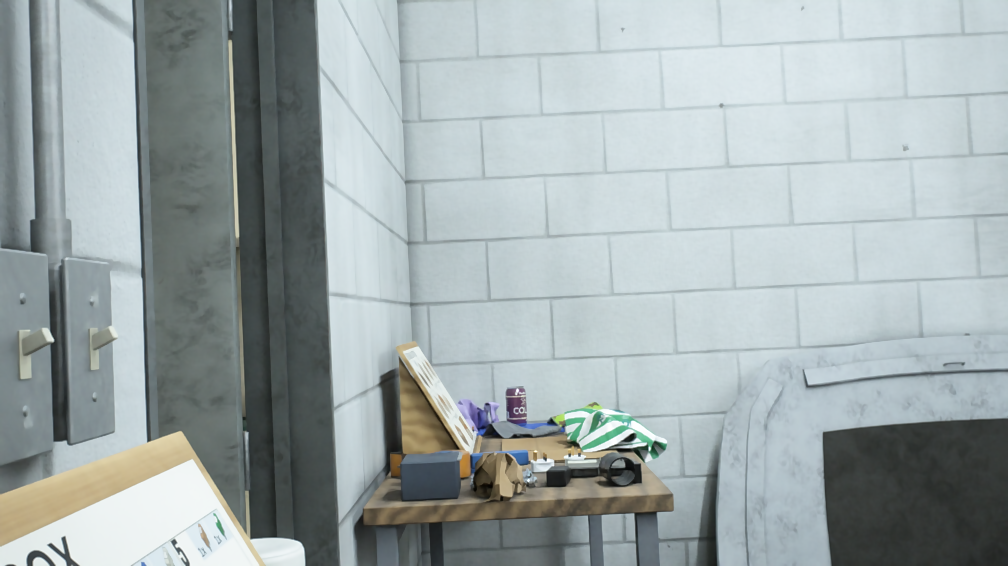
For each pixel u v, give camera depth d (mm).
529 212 3315
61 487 411
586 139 3324
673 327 3303
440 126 3326
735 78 3332
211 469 1675
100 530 418
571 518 3277
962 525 3104
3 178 618
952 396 3220
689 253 3310
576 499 1889
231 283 1689
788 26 3338
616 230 3313
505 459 1897
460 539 3275
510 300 3307
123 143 820
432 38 3338
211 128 1698
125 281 811
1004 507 3119
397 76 3213
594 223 3314
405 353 2393
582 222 3314
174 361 1680
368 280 2283
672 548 3273
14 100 637
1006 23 3338
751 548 3057
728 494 3105
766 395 3180
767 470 3136
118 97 814
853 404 3210
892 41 3338
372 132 2485
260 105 1736
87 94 752
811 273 3306
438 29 3340
